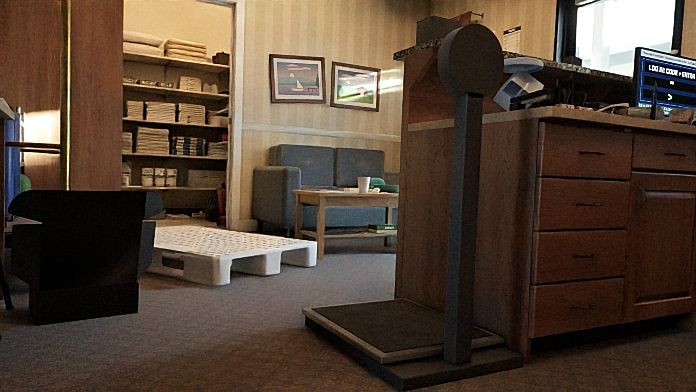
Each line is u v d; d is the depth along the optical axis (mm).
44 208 1623
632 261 1692
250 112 4589
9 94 3568
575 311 1567
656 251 1754
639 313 1726
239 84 4511
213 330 1712
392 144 5345
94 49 3866
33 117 3659
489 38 1370
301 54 4795
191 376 1325
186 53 5422
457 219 1373
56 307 1729
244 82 4548
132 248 1825
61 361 1400
